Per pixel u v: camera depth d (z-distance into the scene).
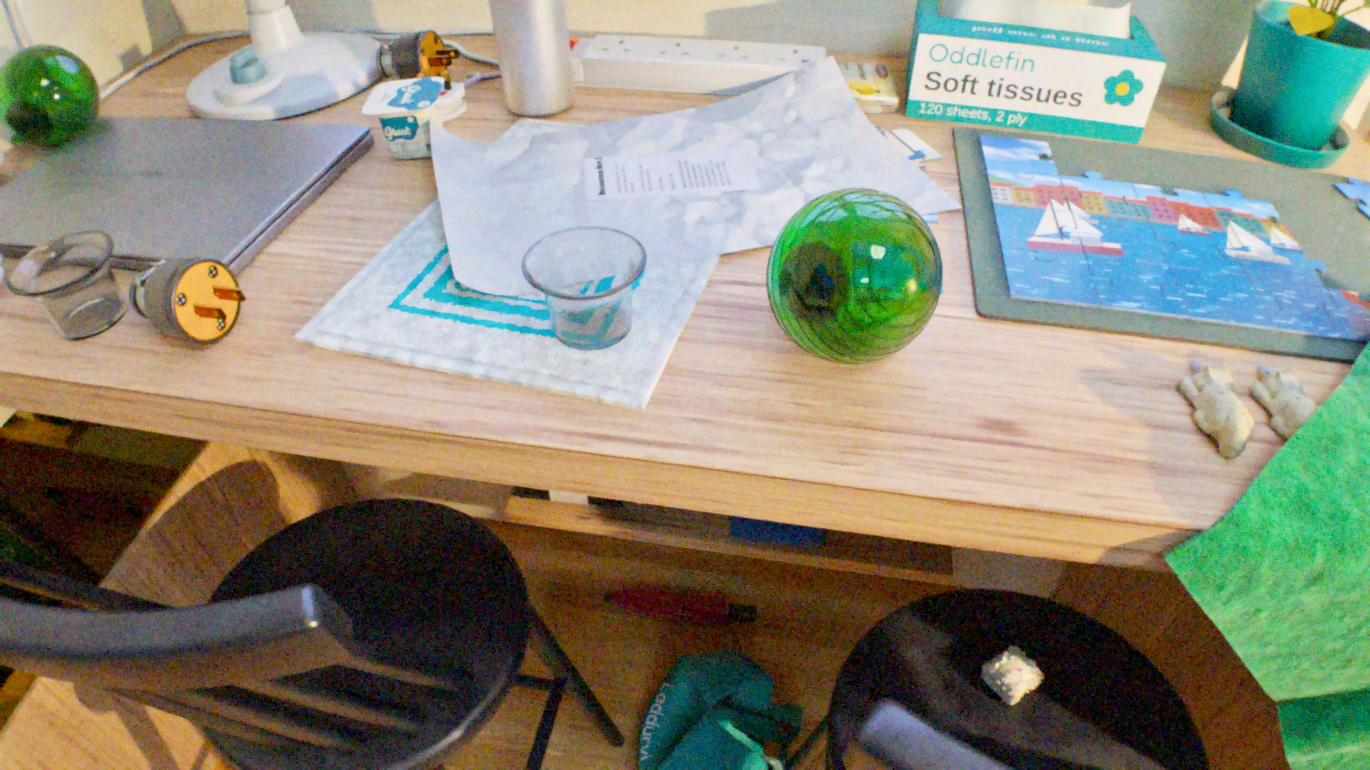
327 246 0.578
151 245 0.553
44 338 0.508
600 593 1.601
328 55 0.774
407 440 0.453
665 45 0.767
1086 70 0.654
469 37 0.885
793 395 0.460
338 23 0.910
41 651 0.386
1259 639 0.426
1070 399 0.455
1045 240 0.563
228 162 0.642
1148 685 0.776
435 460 0.461
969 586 1.465
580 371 0.470
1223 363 0.451
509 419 0.448
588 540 1.577
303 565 0.894
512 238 0.572
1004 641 0.819
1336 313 0.504
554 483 0.456
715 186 0.622
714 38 0.854
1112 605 1.156
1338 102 0.628
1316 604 0.398
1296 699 0.471
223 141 0.672
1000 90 0.684
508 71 0.693
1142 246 0.559
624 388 0.459
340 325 0.504
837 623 1.548
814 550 1.189
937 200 0.609
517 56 0.678
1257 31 0.643
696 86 0.754
